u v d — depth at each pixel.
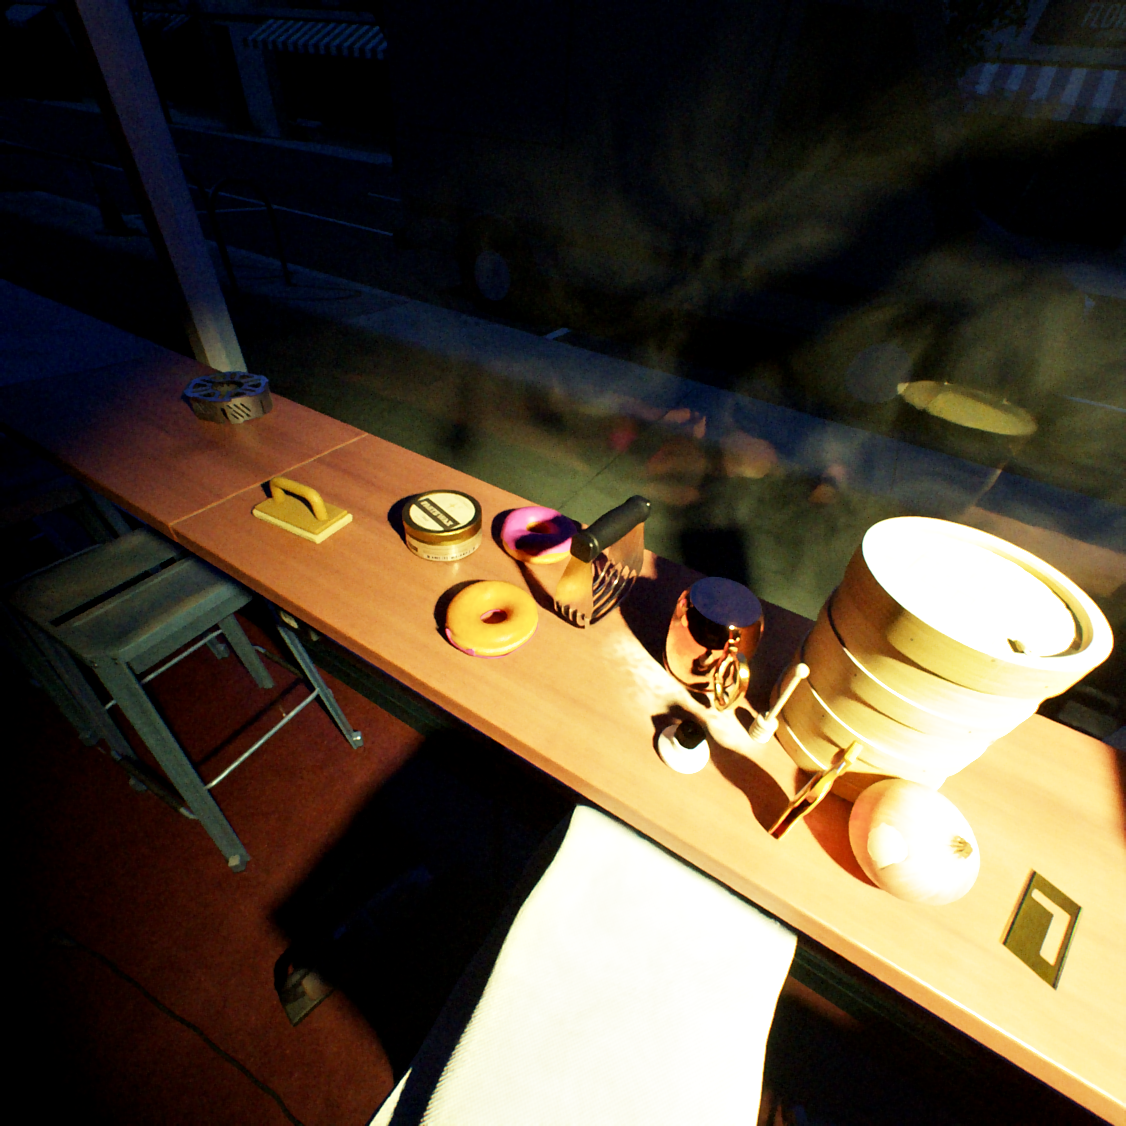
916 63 2.807
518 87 3.852
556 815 1.424
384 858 1.343
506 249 4.577
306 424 0.892
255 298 4.725
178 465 0.763
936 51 2.754
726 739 0.500
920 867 0.365
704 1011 0.502
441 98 4.176
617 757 0.475
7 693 1.590
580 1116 0.438
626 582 0.640
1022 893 0.417
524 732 0.485
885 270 3.350
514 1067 0.453
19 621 1.796
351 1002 1.124
